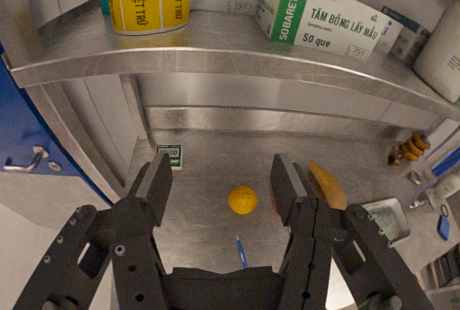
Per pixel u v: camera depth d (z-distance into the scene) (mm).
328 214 70
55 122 181
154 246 75
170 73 458
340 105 590
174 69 154
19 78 120
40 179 500
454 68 176
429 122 682
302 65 160
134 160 526
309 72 166
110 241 67
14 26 83
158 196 88
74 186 553
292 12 146
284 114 591
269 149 616
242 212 462
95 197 630
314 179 568
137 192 77
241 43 156
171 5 141
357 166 626
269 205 500
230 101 554
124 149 682
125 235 58
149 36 150
